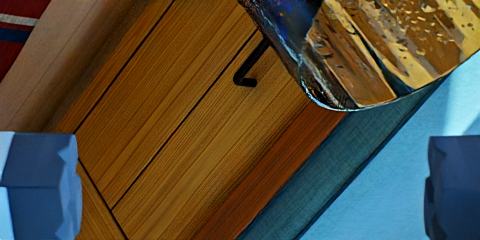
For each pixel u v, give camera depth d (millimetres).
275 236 1454
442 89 1335
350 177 1394
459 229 191
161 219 1592
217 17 1550
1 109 1754
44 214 191
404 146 1382
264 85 1496
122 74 1651
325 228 1440
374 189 1423
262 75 1499
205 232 1517
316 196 1419
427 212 203
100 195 1670
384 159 1386
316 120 1419
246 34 1518
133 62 1639
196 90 1566
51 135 200
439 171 190
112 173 1654
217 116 1541
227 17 1539
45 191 189
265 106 1494
